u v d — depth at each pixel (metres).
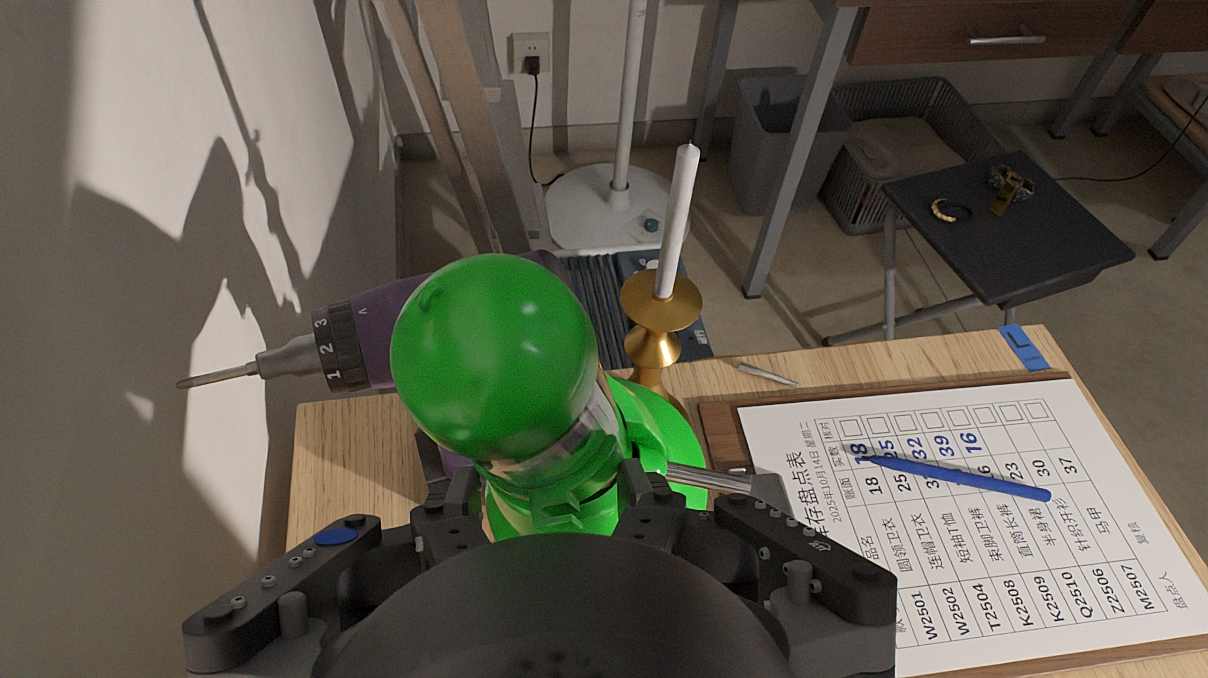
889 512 0.556
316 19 0.963
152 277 0.394
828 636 0.141
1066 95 2.230
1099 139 2.263
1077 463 0.593
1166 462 1.572
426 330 0.161
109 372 0.339
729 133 2.104
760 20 1.857
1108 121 2.225
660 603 0.091
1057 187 1.358
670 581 0.099
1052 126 2.241
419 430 0.535
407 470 0.556
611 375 0.621
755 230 1.915
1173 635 0.514
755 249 1.676
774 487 0.555
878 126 2.010
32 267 0.288
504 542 0.106
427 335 0.160
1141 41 1.380
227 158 0.541
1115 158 2.211
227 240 0.522
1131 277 1.906
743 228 1.916
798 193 1.898
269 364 0.392
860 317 1.759
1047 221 1.299
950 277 1.861
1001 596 0.522
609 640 0.079
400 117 1.887
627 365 0.983
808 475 0.570
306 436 0.567
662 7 1.784
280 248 0.665
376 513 0.534
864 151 1.930
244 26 0.621
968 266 1.217
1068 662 0.500
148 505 0.364
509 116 1.320
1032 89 2.188
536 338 0.159
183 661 0.385
